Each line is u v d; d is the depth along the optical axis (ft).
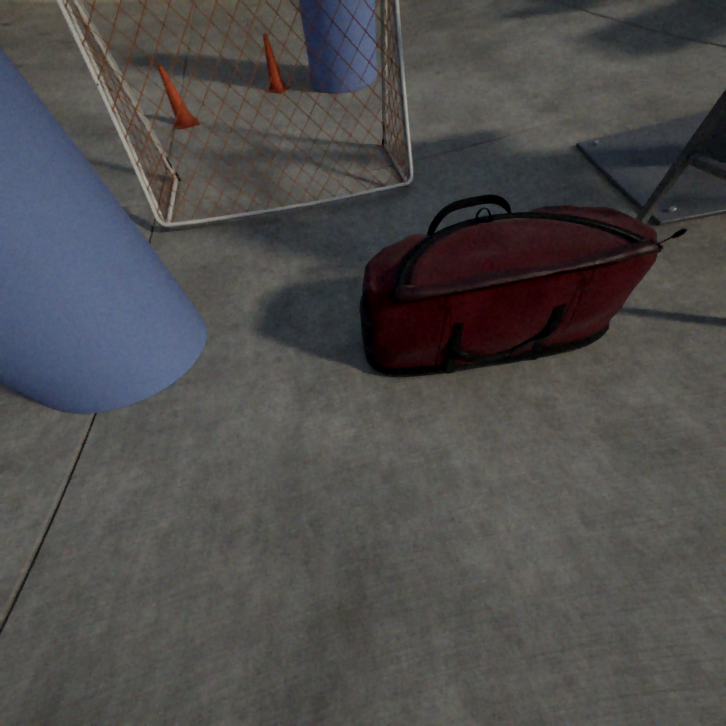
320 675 1.941
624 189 4.375
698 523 2.235
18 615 2.295
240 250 4.572
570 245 2.460
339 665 1.954
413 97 7.184
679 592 2.051
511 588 2.079
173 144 6.755
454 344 2.638
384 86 5.398
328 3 6.876
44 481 2.793
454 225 2.775
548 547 2.186
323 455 2.667
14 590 2.381
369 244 4.410
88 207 2.384
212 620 2.131
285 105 7.614
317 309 3.742
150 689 2.007
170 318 3.050
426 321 2.508
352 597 2.111
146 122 5.306
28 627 2.251
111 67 4.820
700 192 4.131
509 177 4.993
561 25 8.219
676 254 3.661
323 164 5.902
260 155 6.292
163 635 2.126
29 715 2.034
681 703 1.831
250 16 12.110
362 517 2.364
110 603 2.256
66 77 9.106
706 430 2.565
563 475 2.431
